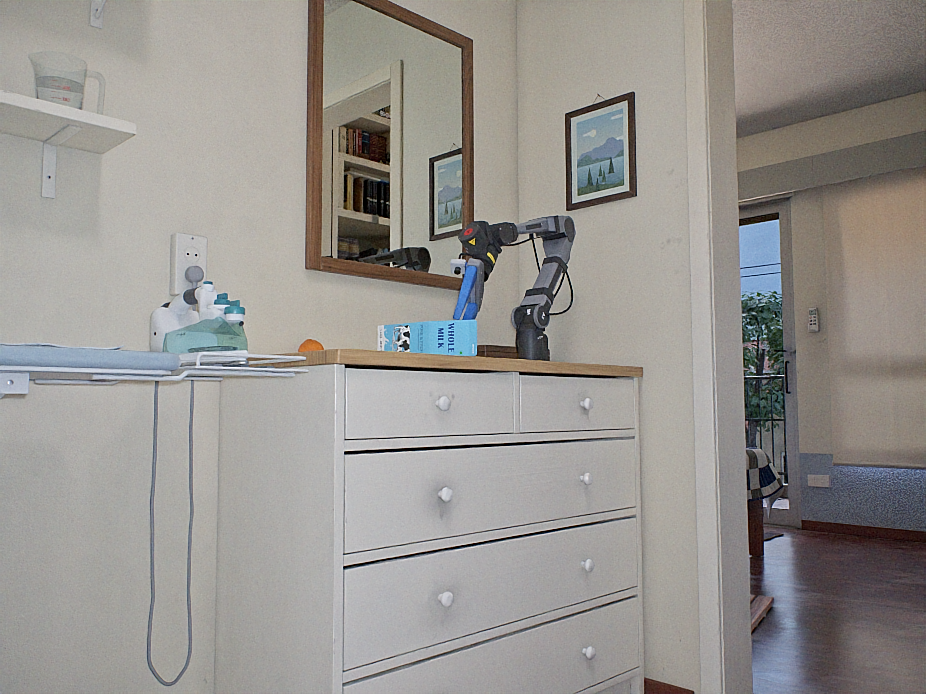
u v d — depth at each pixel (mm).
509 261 2505
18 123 1447
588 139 2360
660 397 2153
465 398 1712
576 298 2370
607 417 2079
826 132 5121
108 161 1637
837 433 4947
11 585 1469
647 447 2174
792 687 2244
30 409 1508
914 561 4052
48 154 1551
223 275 1806
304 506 1524
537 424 1877
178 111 1751
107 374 1199
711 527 2015
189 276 1693
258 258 1872
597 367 2036
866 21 4324
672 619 2095
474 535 1708
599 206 2328
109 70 1649
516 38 2591
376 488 1528
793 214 5246
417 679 1573
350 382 1498
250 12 1894
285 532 1566
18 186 1515
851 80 4777
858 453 4855
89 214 1605
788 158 5289
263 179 1894
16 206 1510
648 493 2164
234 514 1708
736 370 2122
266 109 1910
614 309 2272
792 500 5207
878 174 4777
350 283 2059
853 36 4448
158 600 1660
